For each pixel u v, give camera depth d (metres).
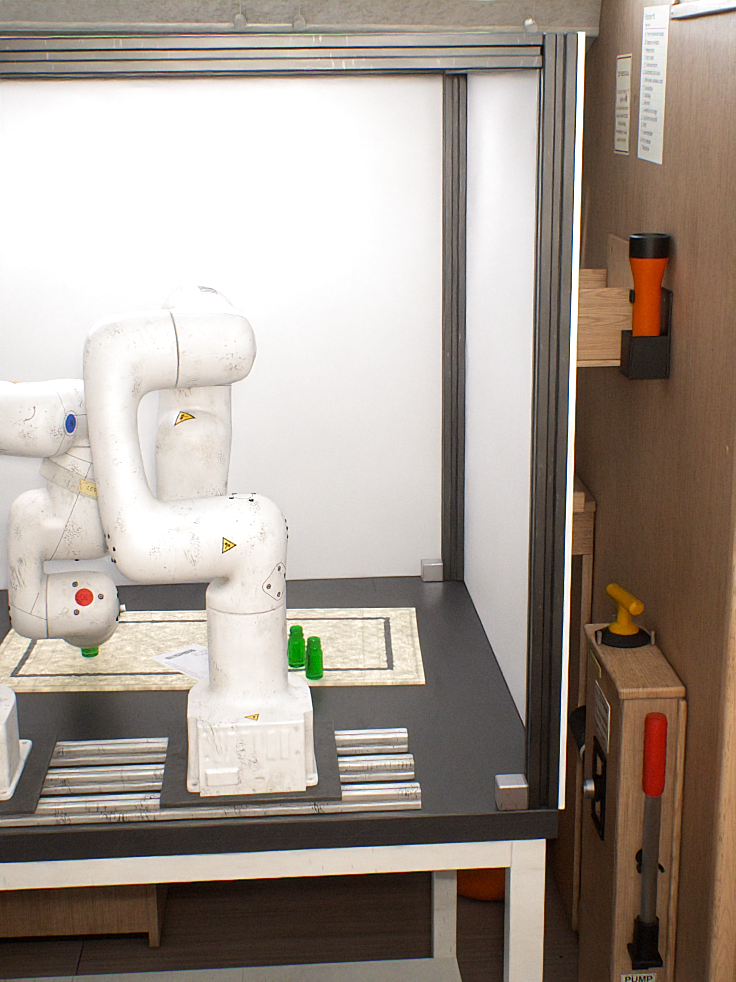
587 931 2.256
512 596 1.716
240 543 1.423
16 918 2.705
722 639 1.797
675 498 2.006
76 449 1.634
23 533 1.645
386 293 2.059
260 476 2.115
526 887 1.502
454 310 2.048
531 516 1.409
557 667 1.430
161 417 1.610
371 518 2.142
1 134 1.968
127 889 2.700
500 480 1.780
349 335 2.070
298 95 1.981
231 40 1.259
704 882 1.904
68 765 1.576
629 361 2.017
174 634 1.938
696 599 1.911
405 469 2.127
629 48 2.215
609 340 2.164
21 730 1.665
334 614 2.005
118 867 1.465
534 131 1.495
